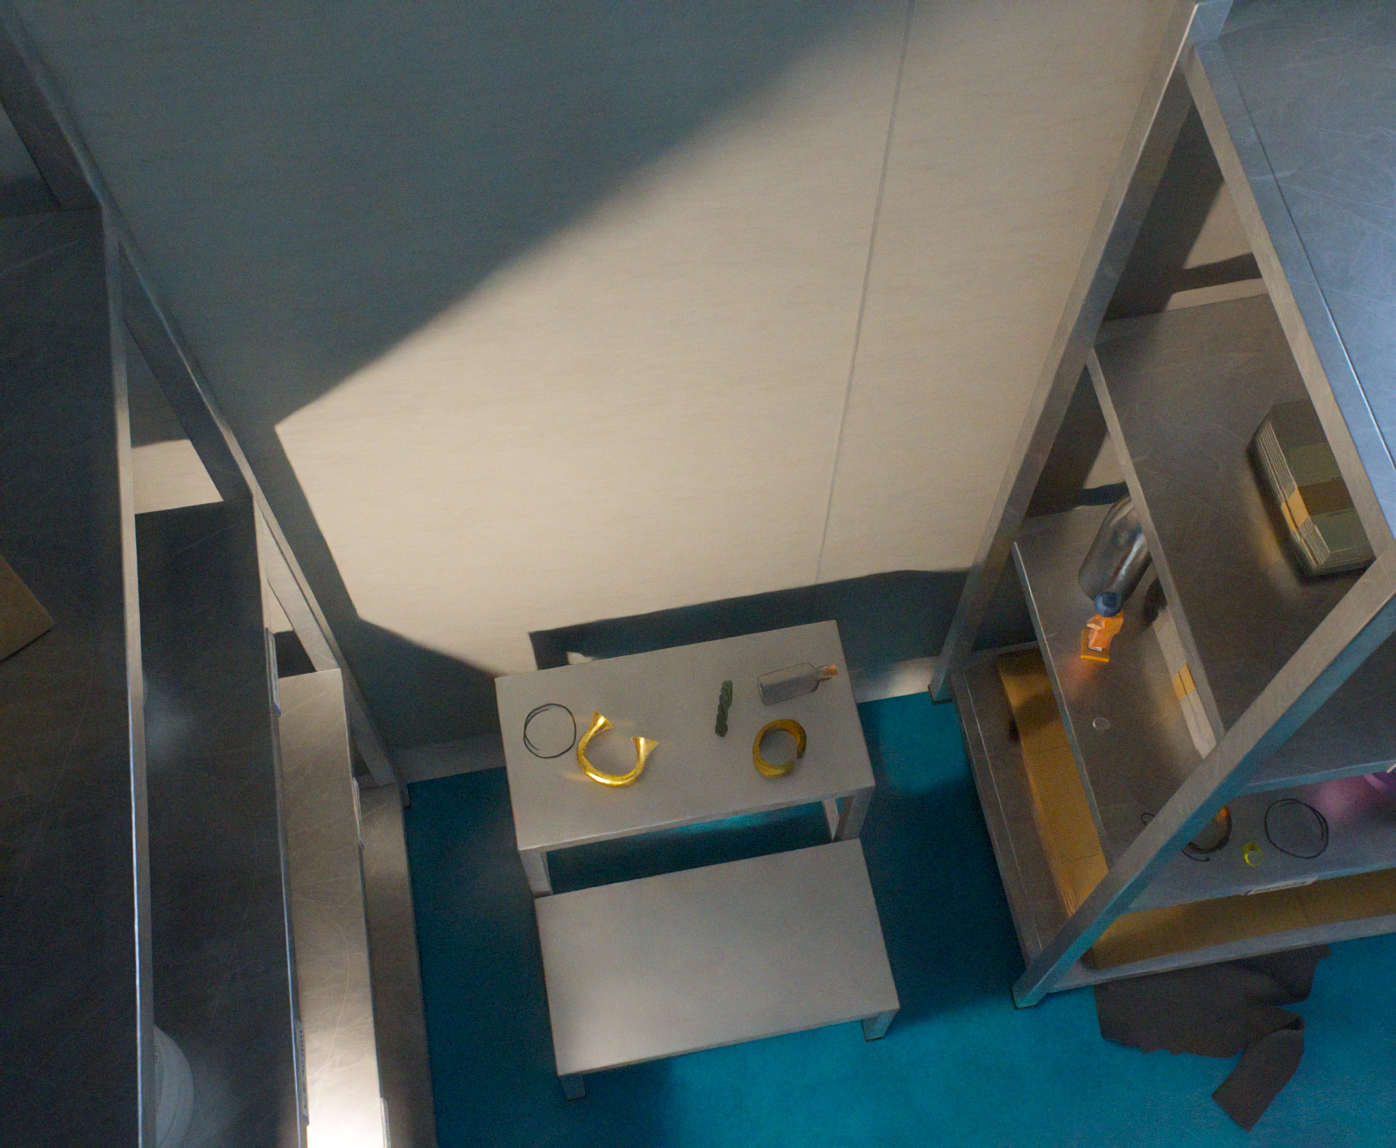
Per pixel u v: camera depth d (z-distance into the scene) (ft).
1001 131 4.718
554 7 3.984
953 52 4.390
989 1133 7.491
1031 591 6.658
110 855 3.259
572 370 5.380
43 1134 3.040
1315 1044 7.688
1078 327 5.345
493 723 8.024
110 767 3.336
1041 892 7.564
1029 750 7.749
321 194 4.414
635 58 4.182
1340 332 3.863
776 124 4.502
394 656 7.109
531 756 6.706
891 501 6.683
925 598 7.656
